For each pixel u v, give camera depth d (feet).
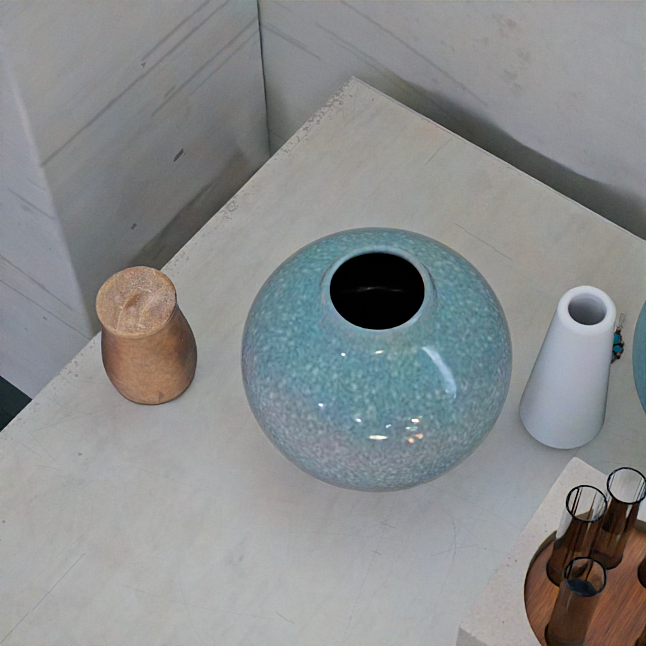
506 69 4.056
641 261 3.888
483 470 3.570
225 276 3.895
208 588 3.423
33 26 3.726
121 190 4.527
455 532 3.484
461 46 4.112
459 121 4.379
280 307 3.323
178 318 3.517
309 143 4.131
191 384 3.720
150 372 3.548
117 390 3.685
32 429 3.661
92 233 4.520
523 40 3.920
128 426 3.659
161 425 3.658
